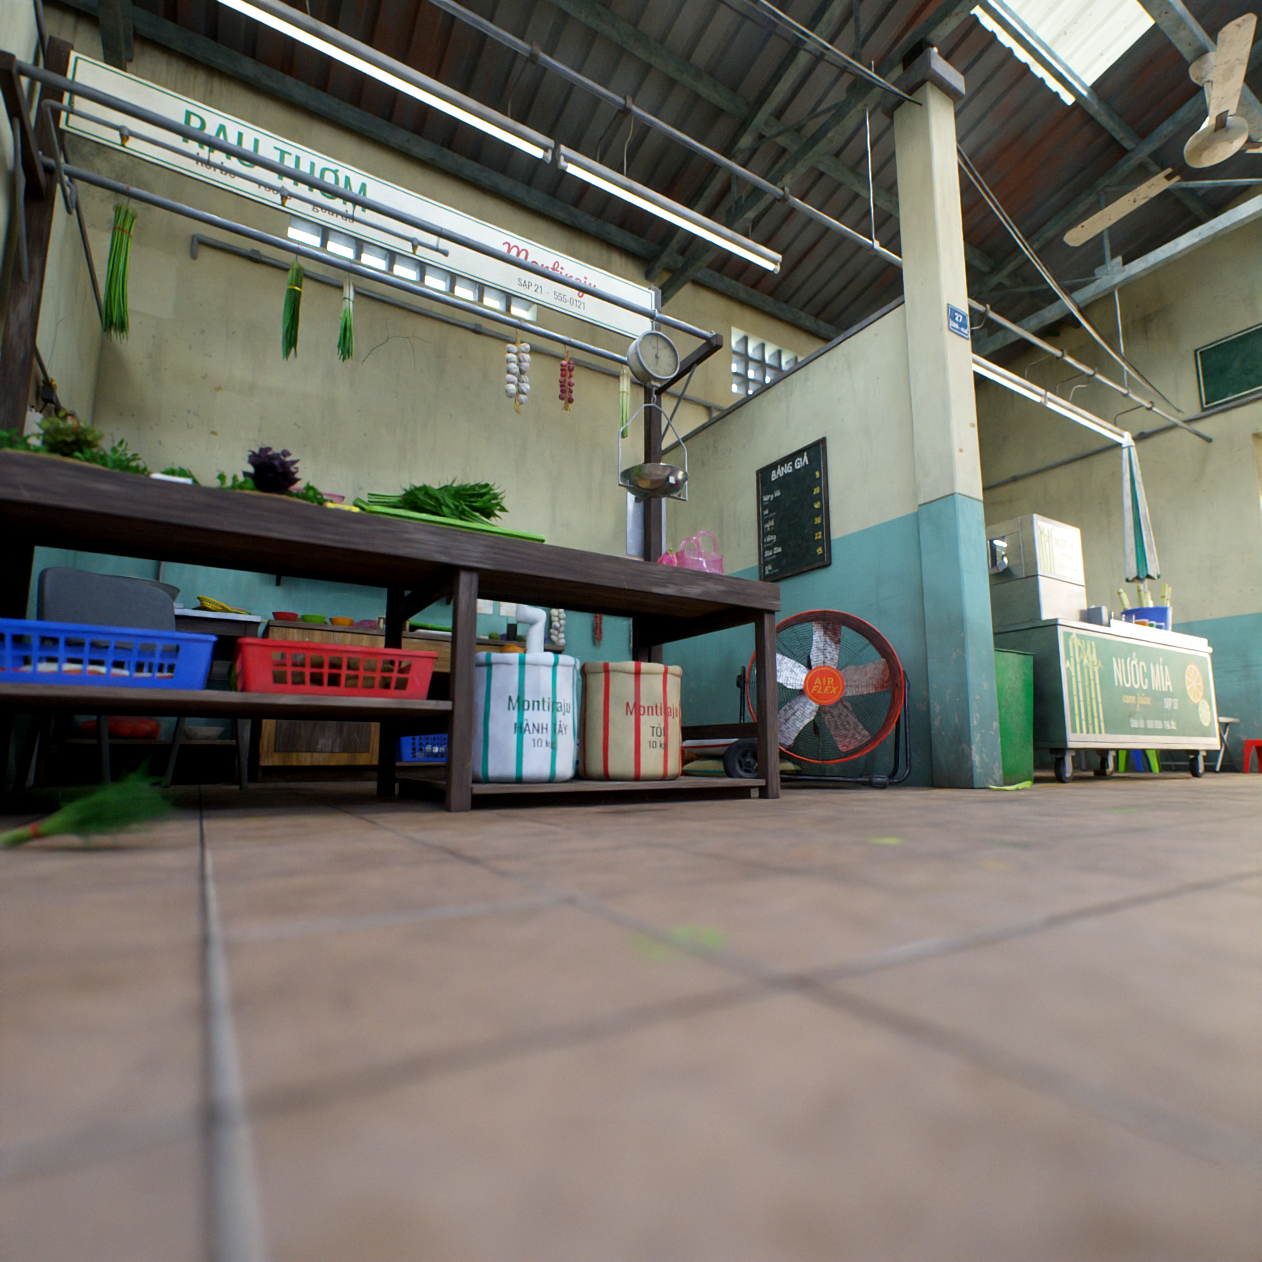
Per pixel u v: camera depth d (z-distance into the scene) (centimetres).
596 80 435.6
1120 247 611.2
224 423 383.4
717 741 370.8
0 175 190.5
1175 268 614.1
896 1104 27.6
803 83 453.7
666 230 542.3
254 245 402.7
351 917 59.3
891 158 508.8
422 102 436.8
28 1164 23.5
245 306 396.2
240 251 394.3
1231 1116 26.7
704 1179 22.7
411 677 170.8
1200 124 514.5
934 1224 20.5
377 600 416.2
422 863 89.1
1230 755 534.0
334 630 359.3
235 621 322.5
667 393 554.1
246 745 318.0
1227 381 574.0
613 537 510.7
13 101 173.5
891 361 339.9
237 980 42.7
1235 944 51.0
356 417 422.2
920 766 309.6
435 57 415.4
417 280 462.9
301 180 204.2
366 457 422.6
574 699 203.1
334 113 422.4
